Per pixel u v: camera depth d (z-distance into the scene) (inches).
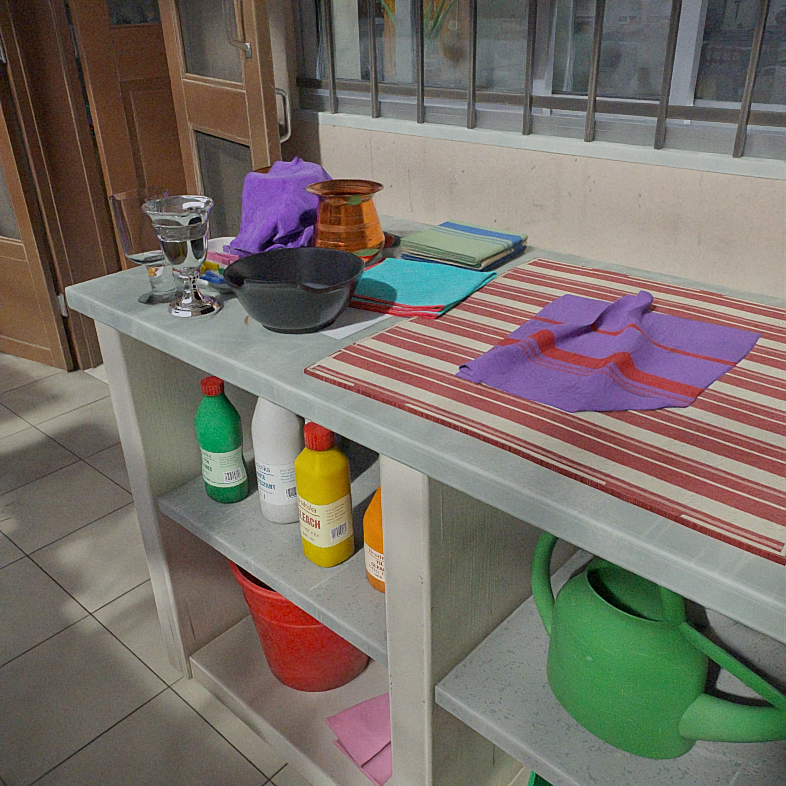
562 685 35.81
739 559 23.30
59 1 93.38
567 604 34.93
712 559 23.33
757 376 33.10
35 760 54.49
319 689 55.59
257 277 41.83
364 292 43.31
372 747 50.94
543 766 34.13
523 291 42.85
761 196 40.58
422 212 56.62
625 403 31.23
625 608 37.44
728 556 23.43
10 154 95.32
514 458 28.52
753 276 42.30
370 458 55.82
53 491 83.48
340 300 38.28
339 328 39.65
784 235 40.51
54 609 67.58
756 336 36.57
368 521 42.02
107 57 97.72
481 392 32.62
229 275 39.62
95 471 86.67
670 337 36.81
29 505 81.35
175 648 59.30
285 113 58.26
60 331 106.15
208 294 44.75
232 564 52.76
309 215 49.30
